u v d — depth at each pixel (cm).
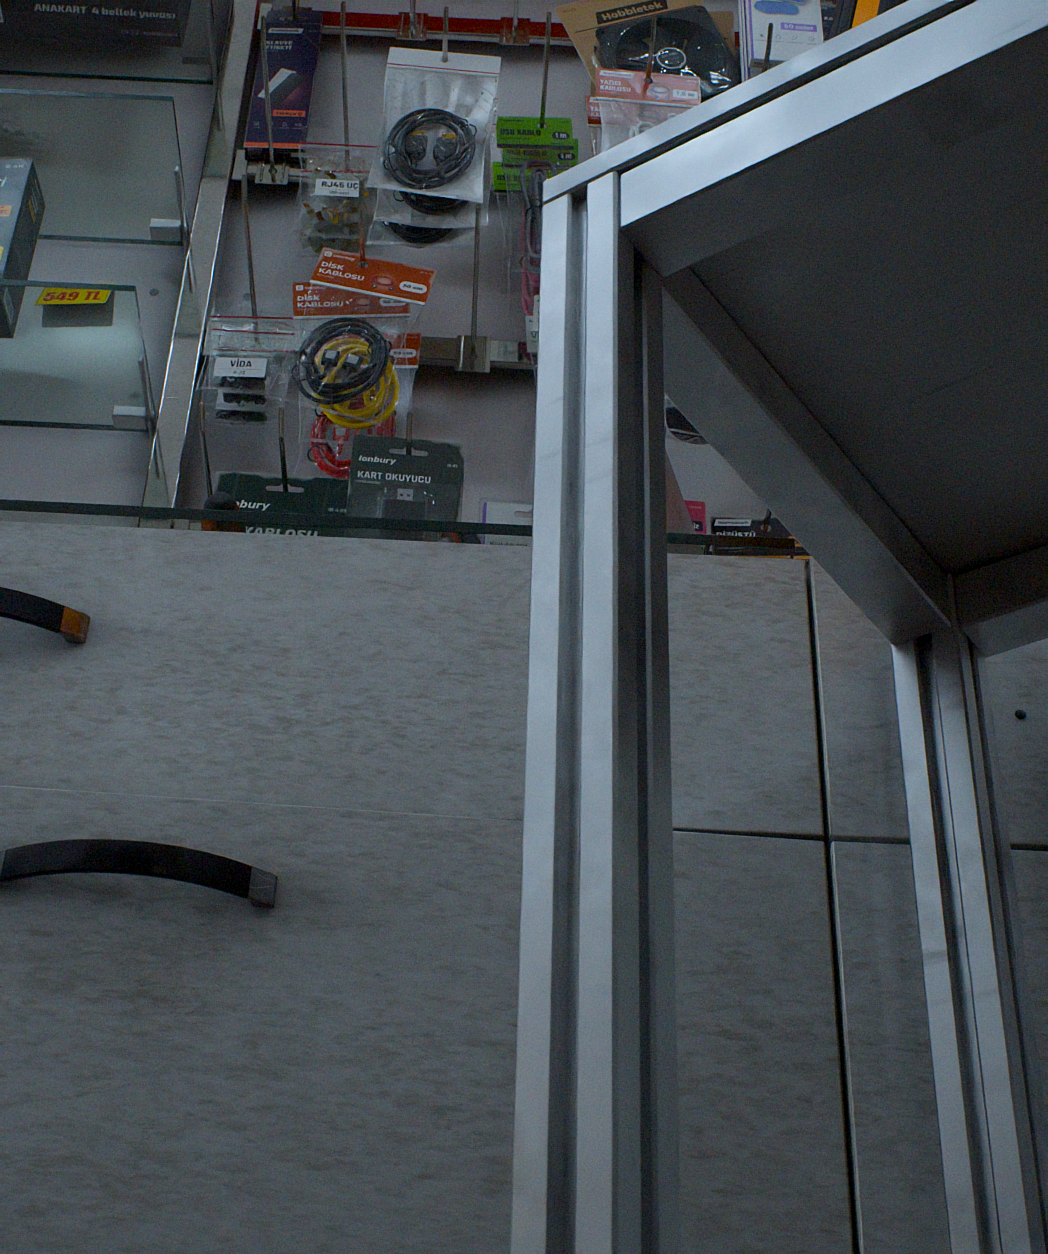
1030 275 92.5
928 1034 102.3
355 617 117.0
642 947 68.2
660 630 76.5
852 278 93.0
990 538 108.4
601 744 70.8
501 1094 99.2
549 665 74.4
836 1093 100.6
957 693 106.3
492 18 218.2
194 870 102.6
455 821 108.2
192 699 113.2
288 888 105.1
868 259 92.0
